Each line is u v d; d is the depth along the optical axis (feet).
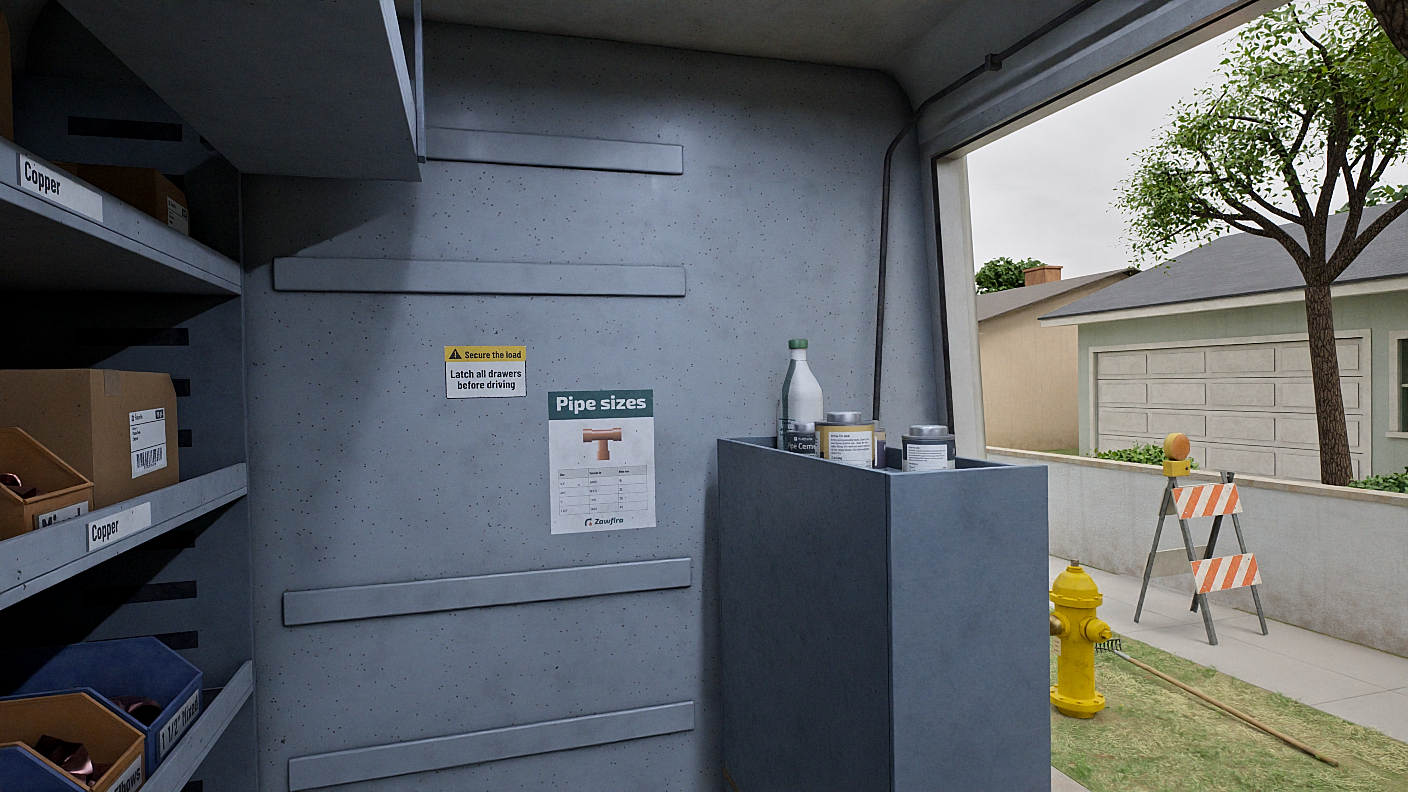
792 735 3.910
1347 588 16.408
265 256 4.444
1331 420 26.228
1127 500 21.880
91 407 2.870
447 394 4.740
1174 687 14.128
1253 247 46.167
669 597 5.167
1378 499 15.765
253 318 4.430
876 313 5.591
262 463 4.453
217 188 4.226
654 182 5.103
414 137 3.709
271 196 4.449
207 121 3.295
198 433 4.214
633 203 5.064
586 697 5.014
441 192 4.717
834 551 3.403
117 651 3.793
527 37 4.854
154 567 4.162
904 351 5.662
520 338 4.865
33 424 2.809
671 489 5.162
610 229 5.022
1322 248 25.946
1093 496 23.077
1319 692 13.669
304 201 4.499
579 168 4.959
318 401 4.534
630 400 5.039
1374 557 15.901
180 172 4.174
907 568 2.961
